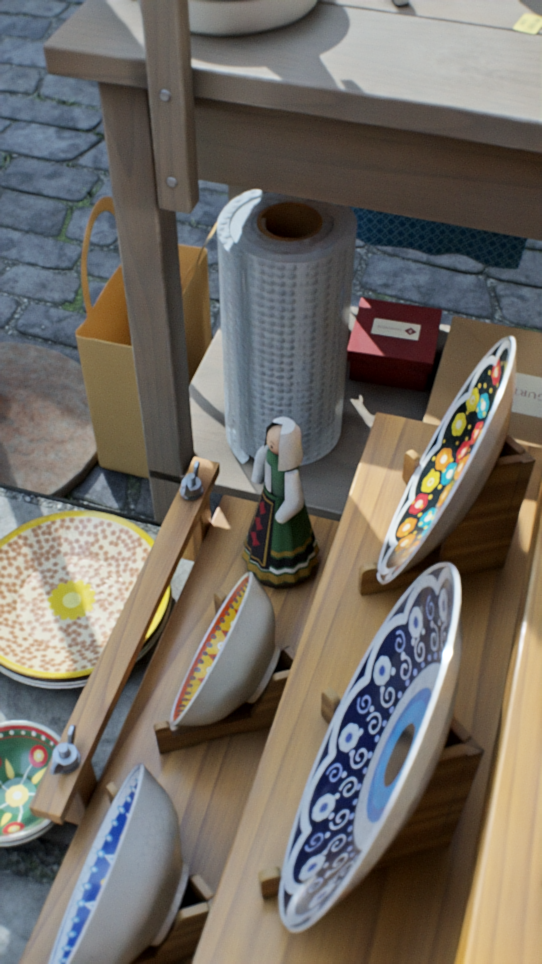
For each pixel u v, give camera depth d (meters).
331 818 0.564
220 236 1.020
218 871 0.726
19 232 1.901
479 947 0.394
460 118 0.750
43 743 0.901
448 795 0.522
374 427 0.807
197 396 1.302
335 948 0.550
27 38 2.422
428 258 1.854
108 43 0.808
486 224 0.857
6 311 1.750
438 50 0.803
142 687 0.823
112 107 0.865
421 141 0.818
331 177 0.868
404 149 0.828
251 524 0.877
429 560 0.722
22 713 0.964
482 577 0.713
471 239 1.353
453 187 0.840
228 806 0.758
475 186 0.834
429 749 0.439
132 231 0.960
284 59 0.791
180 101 0.780
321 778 0.597
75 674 0.940
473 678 0.660
